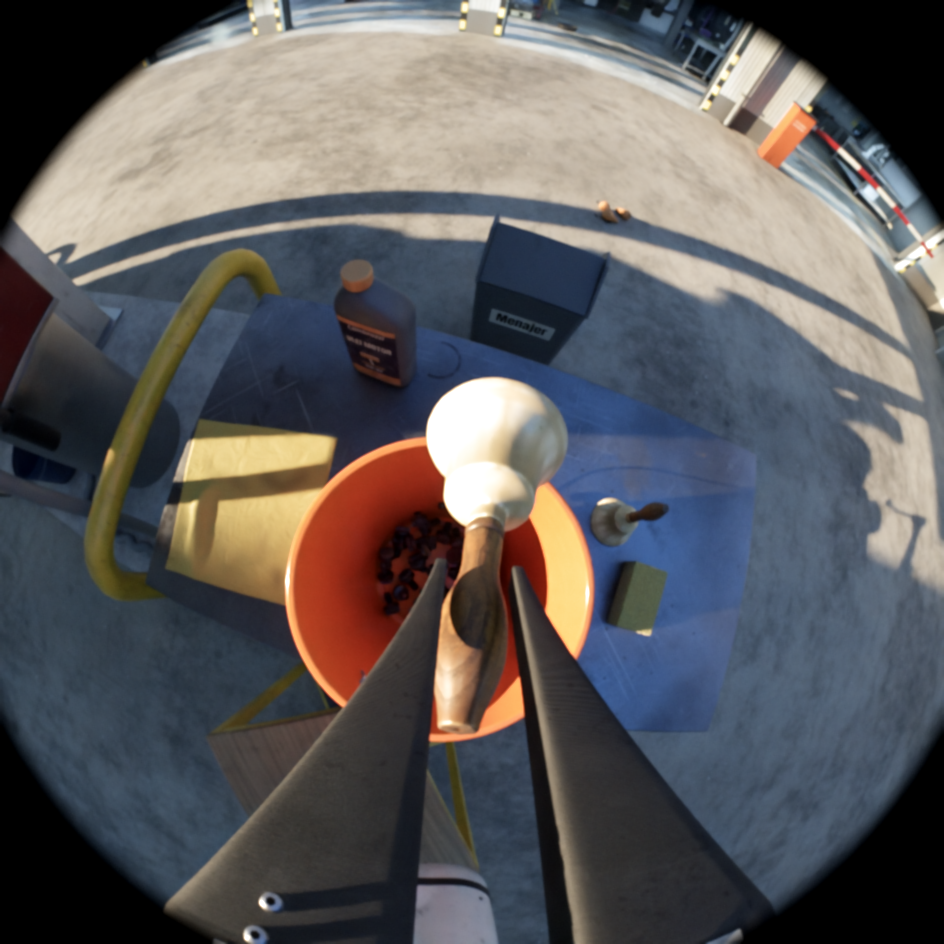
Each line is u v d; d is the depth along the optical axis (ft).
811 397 6.243
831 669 4.980
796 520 5.489
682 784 4.249
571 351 5.485
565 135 7.115
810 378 6.377
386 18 9.480
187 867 2.838
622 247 6.222
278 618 1.698
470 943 0.705
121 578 2.095
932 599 5.992
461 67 7.819
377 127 6.403
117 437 1.950
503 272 3.508
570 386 2.165
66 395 2.028
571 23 12.201
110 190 5.332
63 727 3.006
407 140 6.342
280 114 6.365
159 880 2.549
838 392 6.518
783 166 10.033
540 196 6.278
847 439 6.236
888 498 6.203
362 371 1.971
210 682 3.844
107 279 4.800
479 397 0.641
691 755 4.377
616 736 0.214
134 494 3.784
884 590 5.606
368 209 5.695
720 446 2.235
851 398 6.604
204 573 1.678
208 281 2.306
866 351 7.354
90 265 4.812
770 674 4.808
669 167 7.486
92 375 2.338
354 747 0.189
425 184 5.999
